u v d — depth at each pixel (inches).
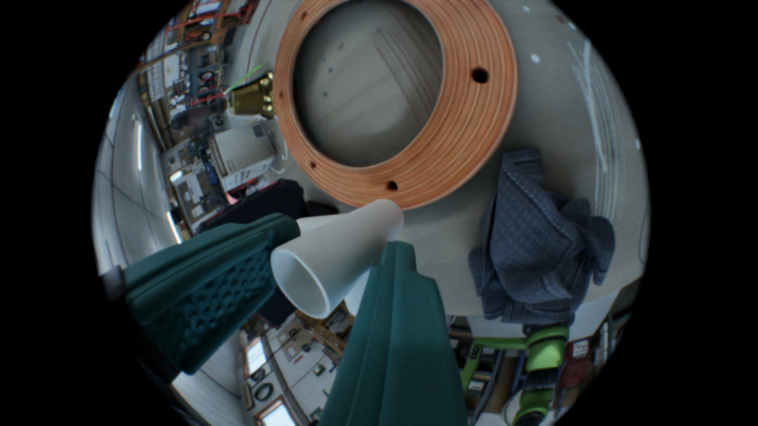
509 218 2.78
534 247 2.33
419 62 3.35
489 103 2.53
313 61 4.98
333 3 2.34
